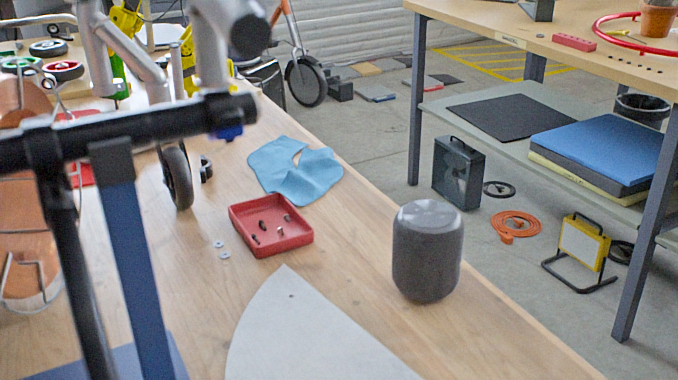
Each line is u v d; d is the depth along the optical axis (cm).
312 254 83.5
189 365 65.6
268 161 108.5
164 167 90.6
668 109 293.6
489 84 408.2
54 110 78.1
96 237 88.2
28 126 44.4
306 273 79.7
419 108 267.3
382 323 71.0
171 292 76.7
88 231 89.6
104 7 366.4
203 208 94.9
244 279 78.8
